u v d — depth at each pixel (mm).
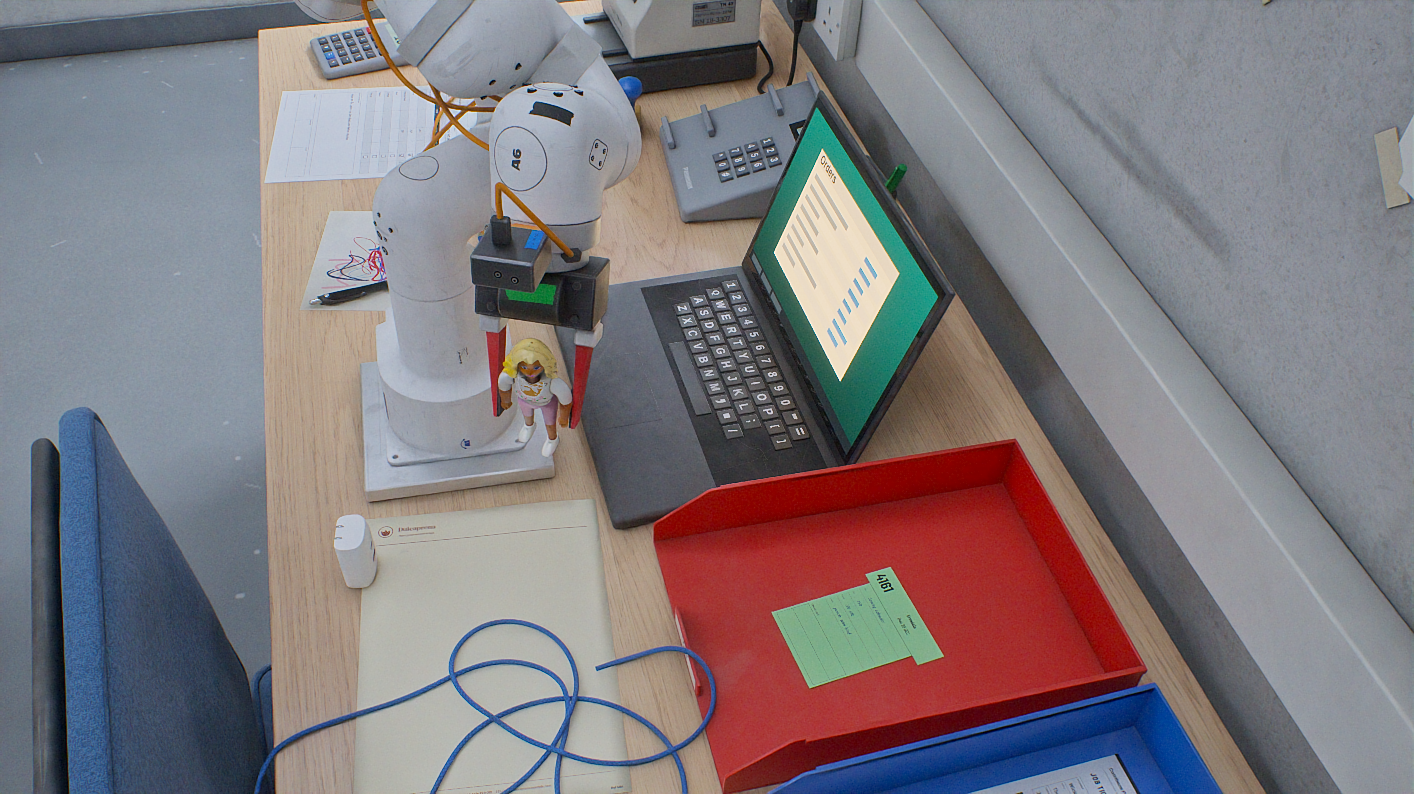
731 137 1522
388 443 1161
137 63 3065
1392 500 819
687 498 1140
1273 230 894
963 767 964
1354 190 810
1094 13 1075
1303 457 900
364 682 1005
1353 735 817
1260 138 892
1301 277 873
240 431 2197
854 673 1027
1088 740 992
